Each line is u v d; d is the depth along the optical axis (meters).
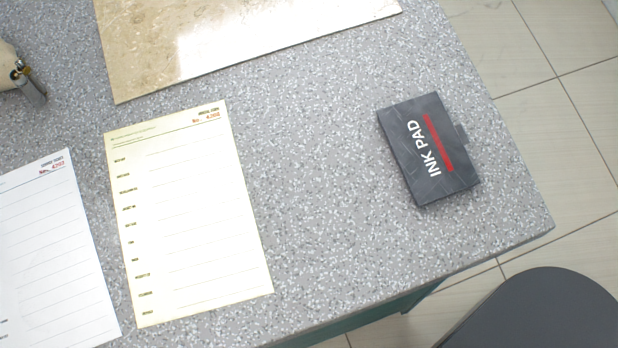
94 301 0.542
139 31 0.656
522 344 1.028
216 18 0.663
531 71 1.748
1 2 0.678
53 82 0.634
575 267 1.518
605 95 1.722
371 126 0.616
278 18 0.663
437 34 0.662
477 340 1.032
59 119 0.616
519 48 1.779
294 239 0.570
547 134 1.668
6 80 0.609
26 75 0.580
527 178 0.597
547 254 1.532
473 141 0.612
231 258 0.561
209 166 0.597
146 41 0.651
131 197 0.583
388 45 0.655
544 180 1.613
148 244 0.565
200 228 0.572
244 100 0.626
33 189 0.584
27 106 0.622
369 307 0.563
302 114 0.621
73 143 0.605
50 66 0.642
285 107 0.624
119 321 0.536
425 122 0.603
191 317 0.539
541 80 1.737
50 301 0.540
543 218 0.580
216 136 0.609
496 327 1.041
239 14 0.665
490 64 1.754
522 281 1.073
